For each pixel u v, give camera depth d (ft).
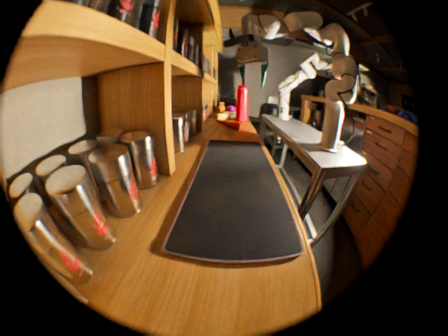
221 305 0.176
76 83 0.670
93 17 0.207
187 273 0.324
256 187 0.856
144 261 0.345
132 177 0.606
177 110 1.941
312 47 5.759
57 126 0.544
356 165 1.039
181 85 1.951
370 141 1.512
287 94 3.555
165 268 0.334
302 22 1.120
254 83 7.462
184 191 0.840
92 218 0.318
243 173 1.030
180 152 1.412
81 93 0.744
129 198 0.567
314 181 1.235
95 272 0.184
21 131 0.208
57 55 0.213
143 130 0.910
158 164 0.994
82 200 0.294
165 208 0.682
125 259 0.324
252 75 7.349
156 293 0.205
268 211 0.637
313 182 1.280
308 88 6.909
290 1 3.389
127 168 0.562
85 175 0.352
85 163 0.541
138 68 0.815
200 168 1.106
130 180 0.582
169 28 0.738
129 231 0.482
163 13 0.678
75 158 0.504
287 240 0.427
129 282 0.218
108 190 0.496
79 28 0.179
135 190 0.618
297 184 4.217
